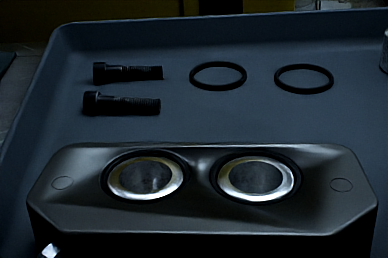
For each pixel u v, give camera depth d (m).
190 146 0.238
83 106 0.319
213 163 0.228
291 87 0.335
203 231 0.194
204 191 0.213
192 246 0.196
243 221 0.198
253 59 0.376
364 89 0.336
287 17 0.380
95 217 0.202
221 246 0.195
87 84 0.354
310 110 0.318
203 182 0.217
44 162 0.284
